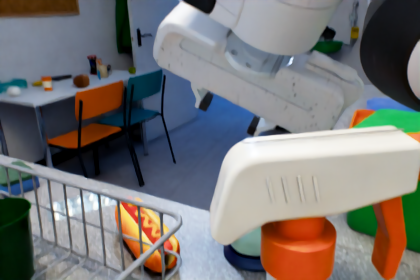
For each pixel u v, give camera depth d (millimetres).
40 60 2786
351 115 1072
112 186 689
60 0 2854
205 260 478
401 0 159
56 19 2861
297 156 136
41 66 2801
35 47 2734
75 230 553
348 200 142
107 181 2724
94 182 707
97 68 2753
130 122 2666
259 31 271
